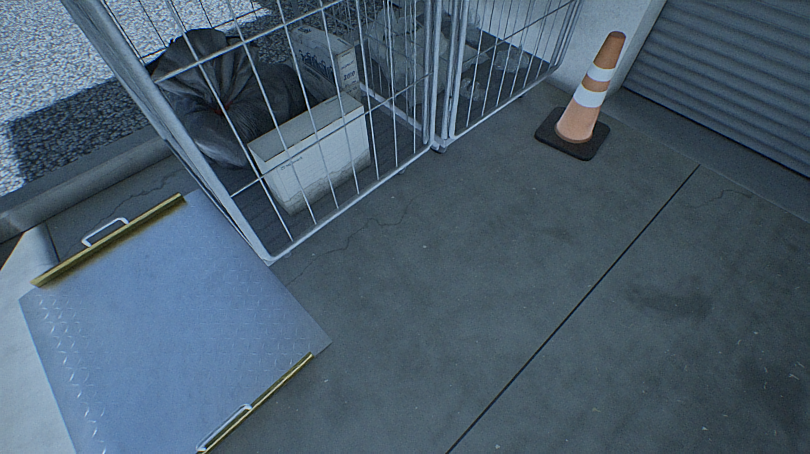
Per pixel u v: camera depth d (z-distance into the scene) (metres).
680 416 0.978
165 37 2.235
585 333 1.115
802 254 1.251
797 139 1.403
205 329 1.142
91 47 2.195
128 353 1.103
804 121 1.358
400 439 0.966
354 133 1.115
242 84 1.103
